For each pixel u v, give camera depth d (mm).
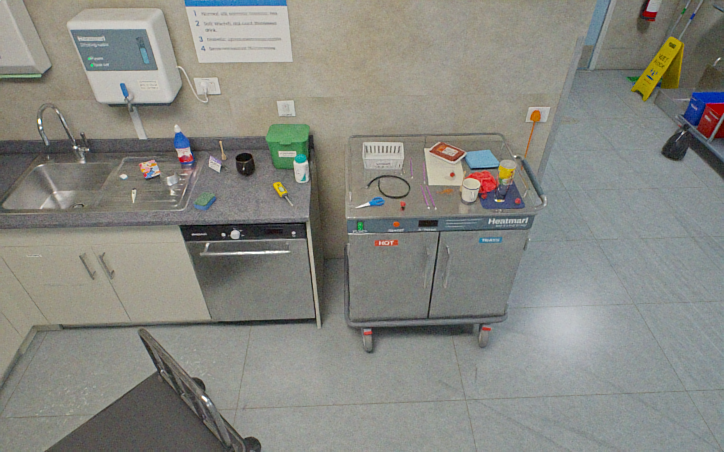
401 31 2254
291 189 2347
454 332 2795
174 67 2246
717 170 4102
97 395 2474
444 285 2328
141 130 2514
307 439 2309
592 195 3818
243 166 2365
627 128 4644
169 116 2489
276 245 2336
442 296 2476
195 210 2217
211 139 2569
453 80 2431
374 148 2509
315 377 2564
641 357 2676
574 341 2754
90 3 2108
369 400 2466
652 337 2779
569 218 3598
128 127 2520
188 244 2304
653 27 5404
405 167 2376
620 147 4376
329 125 2568
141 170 2462
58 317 2639
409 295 2458
